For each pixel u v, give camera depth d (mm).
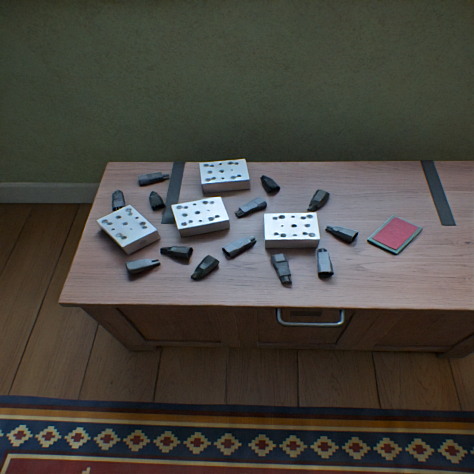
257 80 1045
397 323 899
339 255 824
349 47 953
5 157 1350
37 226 1491
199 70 1025
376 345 1052
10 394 1121
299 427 1033
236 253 827
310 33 925
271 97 1091
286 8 876
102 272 823
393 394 1080
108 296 788
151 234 840
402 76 1018
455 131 1176
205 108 1133
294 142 1239
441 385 1088
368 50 957
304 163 993
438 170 959
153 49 976
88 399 1105
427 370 1114
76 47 977
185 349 1180
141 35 944
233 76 1037
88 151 1310
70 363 1169
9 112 1171
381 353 1149
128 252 840
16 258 1406
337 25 905
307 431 1026
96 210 927
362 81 1036
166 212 912
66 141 1272
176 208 878
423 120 1144
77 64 1020
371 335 962
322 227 870
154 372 1143
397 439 1005
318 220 882
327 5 866
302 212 898
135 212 869
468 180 936
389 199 910
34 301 1299
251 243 839
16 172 1420
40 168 1396
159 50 978
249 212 895
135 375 1140
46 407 1088
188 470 983
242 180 919
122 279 810
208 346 1108
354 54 968
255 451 1002
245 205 896
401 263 806
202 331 1009
